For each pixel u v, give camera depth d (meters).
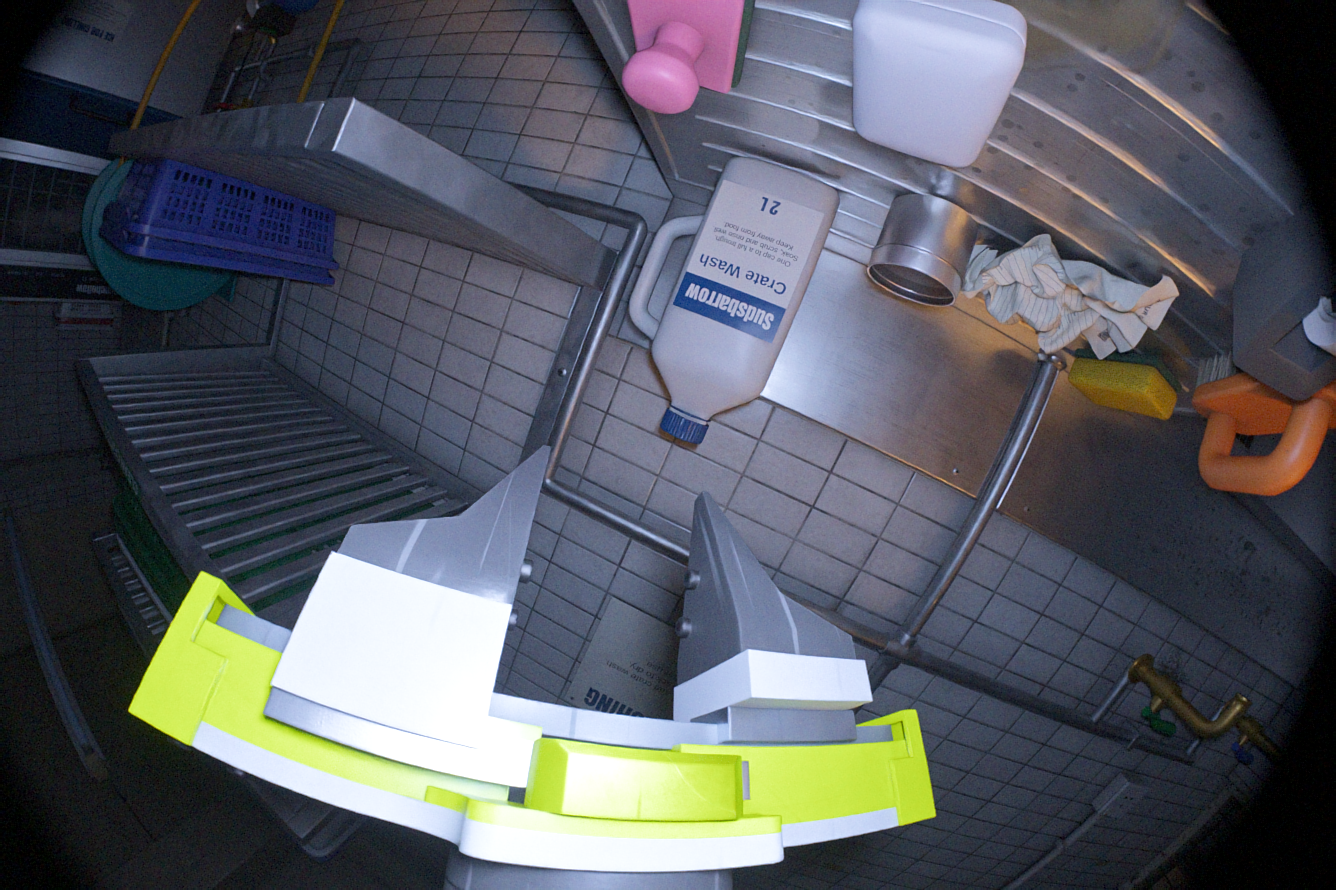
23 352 0.778
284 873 0.957
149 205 0.308
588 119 0.529
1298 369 0.067
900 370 0.448
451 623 0.071
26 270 0.580
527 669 0.682
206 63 0.698
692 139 0.336
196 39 0.624
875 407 0.462
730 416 0.534
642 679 0.615
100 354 0.425
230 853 0.782
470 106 0.576
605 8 0.192
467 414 0.643
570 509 0.614
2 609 0.765
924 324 0.433
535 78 0.540
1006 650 0.458
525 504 0.105
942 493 0.469
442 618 0.071
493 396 0.626
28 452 0.879
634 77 0.176
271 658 0.061
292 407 0.644
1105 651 0.406
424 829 0.052
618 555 0.602
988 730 0.473
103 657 1.186
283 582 0.326
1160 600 0.356
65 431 1.042
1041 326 0.249
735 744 0.086
